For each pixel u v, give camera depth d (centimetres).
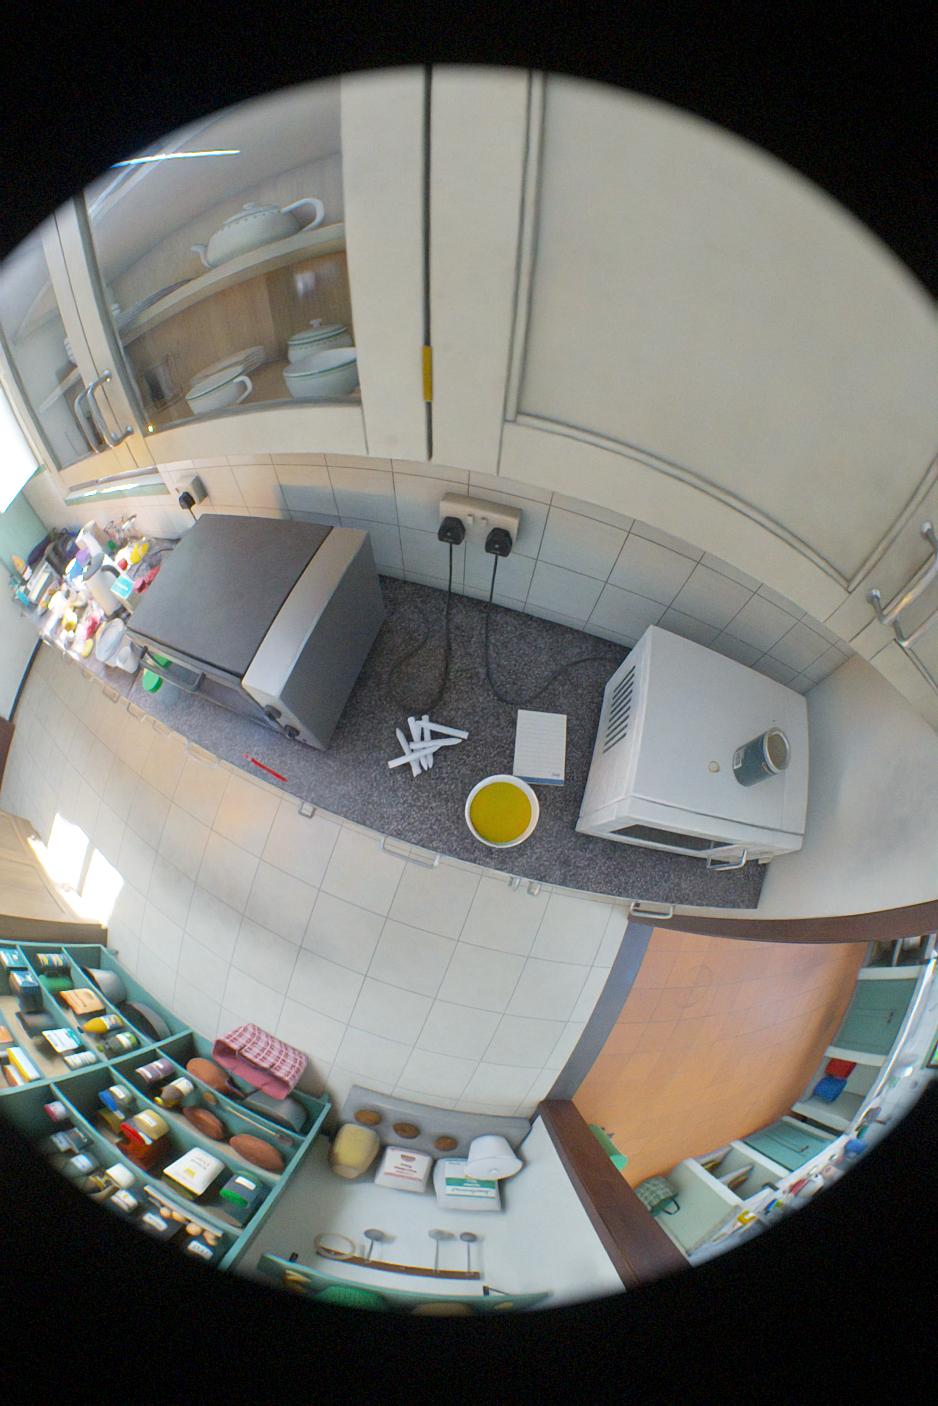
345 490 75.3
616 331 14.3
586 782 79.2
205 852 146.6
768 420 14.0
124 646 88.7
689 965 125.0
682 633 79.6
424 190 5.9
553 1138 63.2
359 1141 65.6
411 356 20.0
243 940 130.9
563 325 15.4
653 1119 76.4
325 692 71.4
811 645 60.3
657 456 22.0
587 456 24.1
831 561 19.5
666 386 16.5
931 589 10.3
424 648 91.1
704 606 69.5
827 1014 76.4
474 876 149.0
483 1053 112.7
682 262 6.8
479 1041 115.9
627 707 66.0
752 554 24.1
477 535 72.5
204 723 82.8
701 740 55.1
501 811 73.9
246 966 125.3
